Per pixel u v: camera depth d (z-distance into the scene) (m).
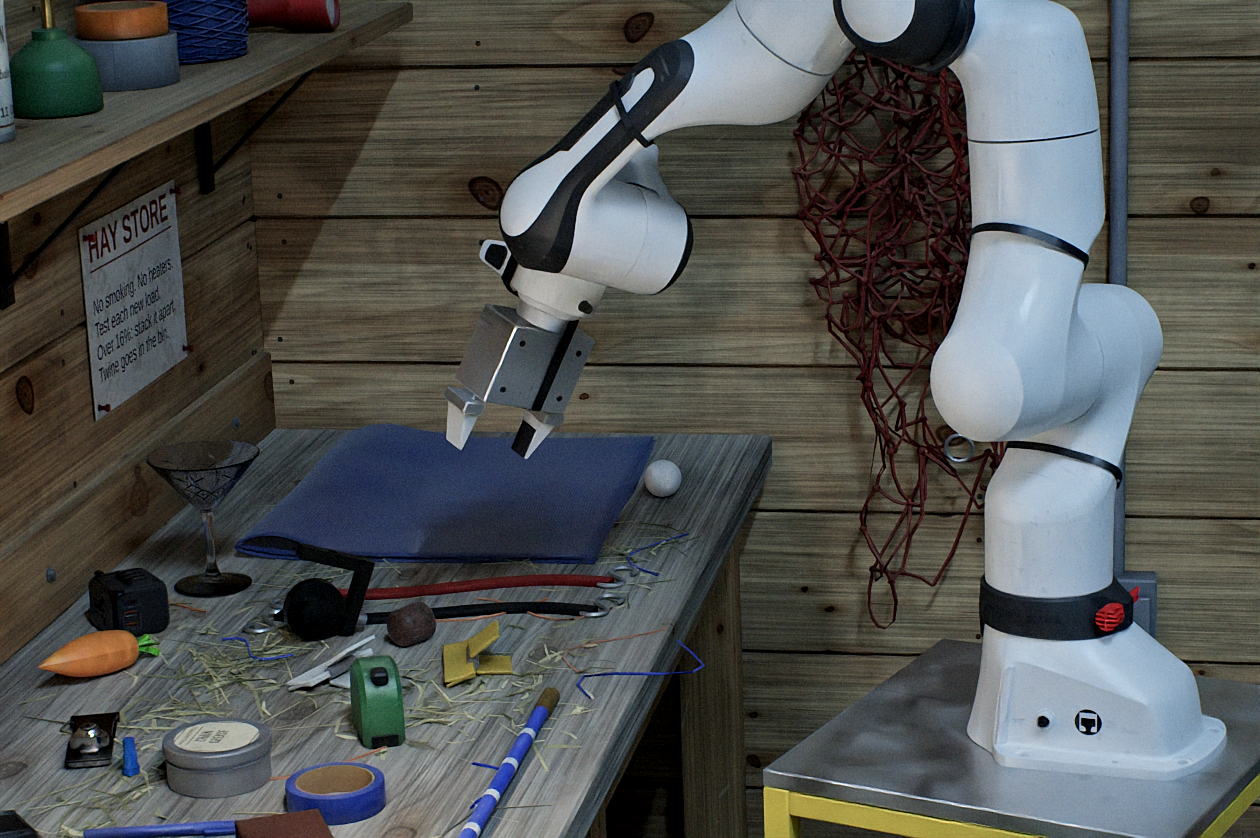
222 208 3.502
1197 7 3.346
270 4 3.160
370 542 3.135
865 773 2.438
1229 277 3.422
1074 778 2.410
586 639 2.815
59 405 2.999
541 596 2.952
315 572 3.052
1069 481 2.424
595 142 2.519
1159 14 3.356
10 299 2.841
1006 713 2.452
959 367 2.338
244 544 3.122
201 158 3.403
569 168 2.534
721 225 3.517
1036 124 2.335
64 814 2.429
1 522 2.854
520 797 2.430
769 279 3.524
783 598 3.631
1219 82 3.364
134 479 3.152
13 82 2.621
